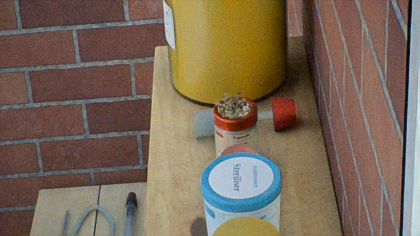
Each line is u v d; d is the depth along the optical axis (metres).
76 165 2.112
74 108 2.051
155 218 1.125
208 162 1.210
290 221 1.102
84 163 2.110
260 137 1.247
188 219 1.119
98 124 2.068
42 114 2.057
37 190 2.139
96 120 2.064
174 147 1.243
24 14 1.957
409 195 0.692
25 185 2.133
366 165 0.882
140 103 2.047
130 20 1.965
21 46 1.987
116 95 2.039
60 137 2.081
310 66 1.378
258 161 1.007
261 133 1.254
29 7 1.950
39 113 2.056
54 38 1.980
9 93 2.034
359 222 0.950
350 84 0.962
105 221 2.007
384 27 0.748
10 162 2.107
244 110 1.160
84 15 1.959
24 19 1.961
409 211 0.695
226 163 1.009
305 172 1.177
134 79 2.023
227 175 0.991
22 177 2.124
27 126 2.069
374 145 0.829
